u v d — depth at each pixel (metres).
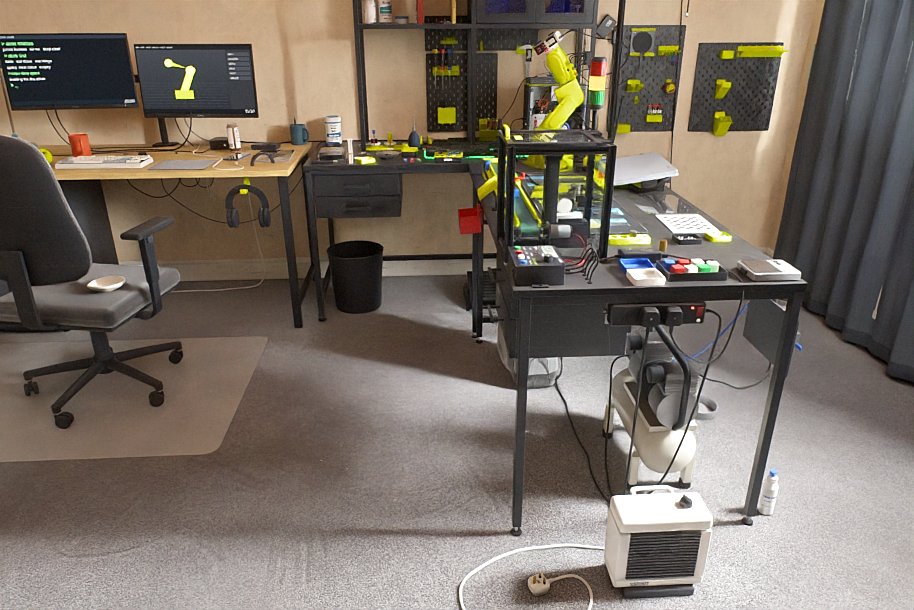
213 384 2.666
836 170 3.007
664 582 1.685
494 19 3.004
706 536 1.632
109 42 2.981
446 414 2.461
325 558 1.810
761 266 1.661
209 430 2.371
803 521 1.938
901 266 2.636
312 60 3.304
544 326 1.848
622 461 2.200
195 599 1.685
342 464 2.189
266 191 3.549
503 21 3.010
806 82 3.432
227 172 2.808
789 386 2.640
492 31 3.289
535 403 2.529
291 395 2.587
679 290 1.608
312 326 3.161
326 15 3.227
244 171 2.811
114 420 2.431
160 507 2.000
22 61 2.945
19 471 2.160
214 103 3.081
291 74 3.324
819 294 3.188
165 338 3.047
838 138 3.017
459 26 3.006
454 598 1.685
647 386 1.978
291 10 3.209
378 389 2.627
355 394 2.593
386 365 2.807
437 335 3.068
